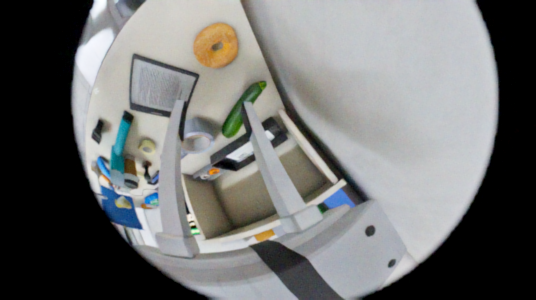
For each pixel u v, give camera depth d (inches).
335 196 10.58
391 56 2.99
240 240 10.04
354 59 4.61
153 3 3.58
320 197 10.91
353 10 3.19
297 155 22.25
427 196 2.48
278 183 2.42
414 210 3.48
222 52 8.43
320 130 15.37
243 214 17.08
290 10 6.14
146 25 4.13
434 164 2.28
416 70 2.36
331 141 13.80
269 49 14.31
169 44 6.15
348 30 3.96
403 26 2.07
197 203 13.50
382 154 5.85
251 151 22.43
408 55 2.40
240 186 20.52
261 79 13.32
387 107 4.20
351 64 4.93
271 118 18.20
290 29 7.54
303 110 17.20
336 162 17.34
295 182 19.52
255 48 10.61
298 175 20.14
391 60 3.07
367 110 5.54
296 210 1.98
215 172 19.27
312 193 16.78
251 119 3.81
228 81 11.23
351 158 10.86
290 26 7.30
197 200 14.04
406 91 3.03
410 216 3.88
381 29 2.77
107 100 3.47
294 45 8.50
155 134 9.05
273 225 9.77
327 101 9.17
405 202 4.53
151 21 4.25
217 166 17.19
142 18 3.60
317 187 18.24
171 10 4.82
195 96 10.05
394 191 5.71
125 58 3.95
